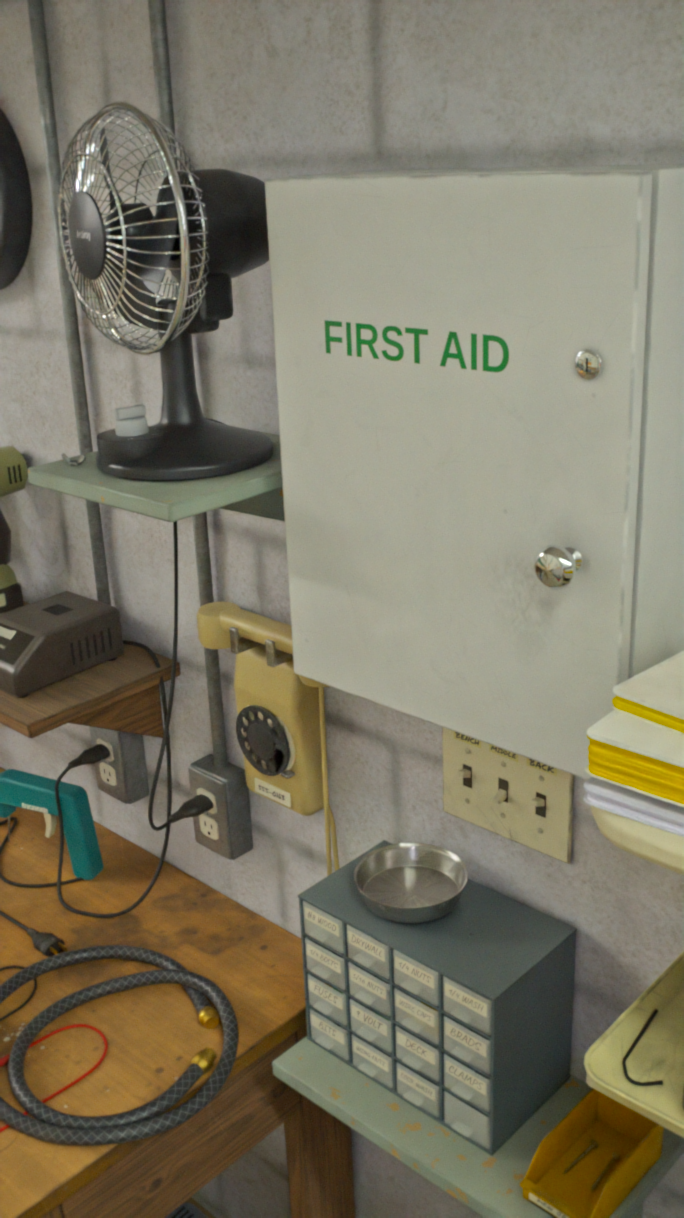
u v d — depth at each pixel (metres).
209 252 1.103
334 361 1.000
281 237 1.000
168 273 1.345
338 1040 1.297
